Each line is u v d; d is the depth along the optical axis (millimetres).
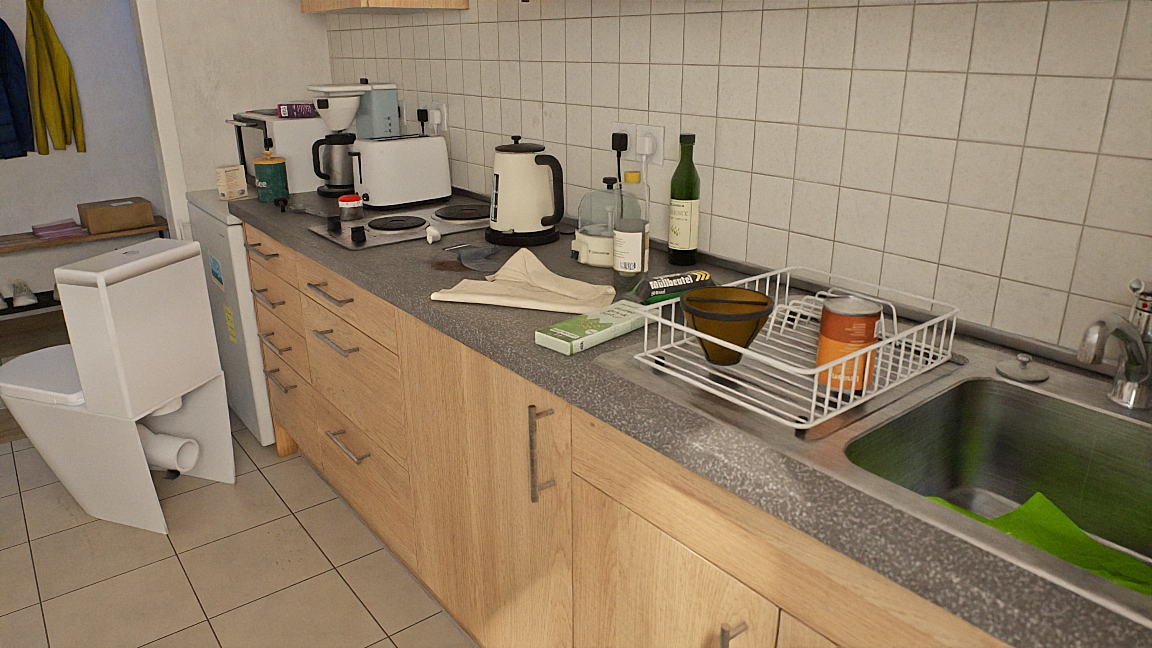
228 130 2869
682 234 1596
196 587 2022
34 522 2296
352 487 2091
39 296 4022
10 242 3776
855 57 1295
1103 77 1018
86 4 3900
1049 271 1125
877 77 1272
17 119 3753
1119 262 1050
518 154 1743
